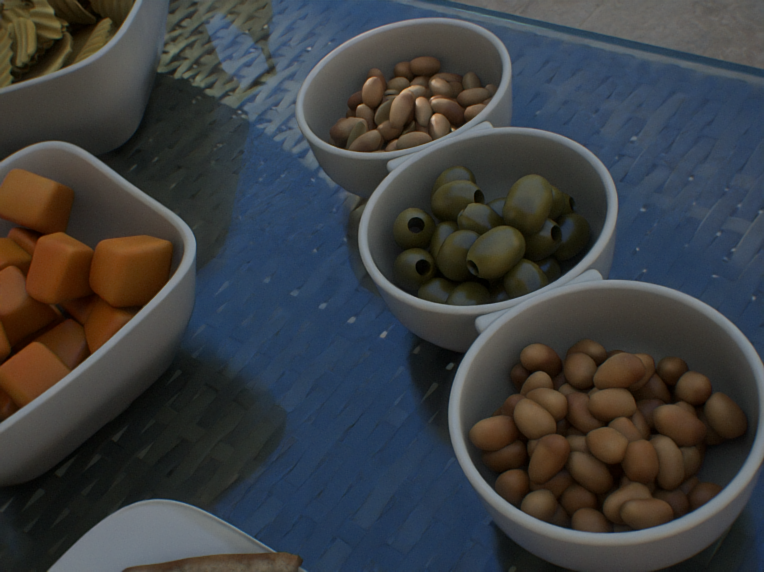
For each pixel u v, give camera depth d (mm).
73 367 388
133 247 375
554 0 1189
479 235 358
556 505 298
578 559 281
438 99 433
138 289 379
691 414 298
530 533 280
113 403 384
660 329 331
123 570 330
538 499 293
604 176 361
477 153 399
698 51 1063
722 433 301
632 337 339
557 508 302
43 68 494
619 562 278
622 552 272
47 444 363
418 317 348
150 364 383
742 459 303
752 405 297
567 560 284
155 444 401
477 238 355
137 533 346
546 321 336
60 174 446
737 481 270
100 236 446
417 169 396
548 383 319
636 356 308
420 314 345
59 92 465
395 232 381
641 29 1112
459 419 307
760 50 1040
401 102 430
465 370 318
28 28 480
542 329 337
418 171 396
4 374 359
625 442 289
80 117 484
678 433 295
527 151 393
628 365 305
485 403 332
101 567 342
